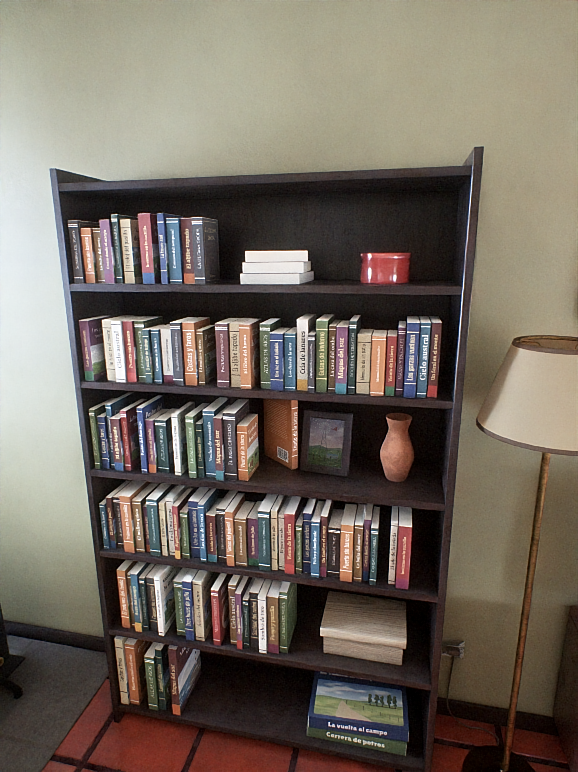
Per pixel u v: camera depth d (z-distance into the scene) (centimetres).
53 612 226.7
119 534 171.6
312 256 159.8
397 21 140.7
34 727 187.9
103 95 164.1
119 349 152.2
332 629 164.8
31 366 196.5
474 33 137.4
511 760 172.3
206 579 172.8
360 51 144.6
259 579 171.7
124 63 160.1
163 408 169.9
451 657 185.1
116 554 170.4
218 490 172.5
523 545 170.1
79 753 178.6
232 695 192.2
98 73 162.7
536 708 184.3
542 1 132.3
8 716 192.5
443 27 138.6
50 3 160.6
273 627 165.9
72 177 148.1
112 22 157.8
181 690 183.4
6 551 223.9
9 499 215.9
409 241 152.2
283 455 165.7
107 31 158.9
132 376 154.4
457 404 132.1
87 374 156.9
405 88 144.3
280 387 143.6
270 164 157.8
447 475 138.3
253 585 168.6
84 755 178.1
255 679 199.4
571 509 163.5
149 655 181.0
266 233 161.2
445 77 141.5
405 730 166.9
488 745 179.0
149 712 185.5
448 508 139.8
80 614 223.3
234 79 154.0
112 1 156.3
